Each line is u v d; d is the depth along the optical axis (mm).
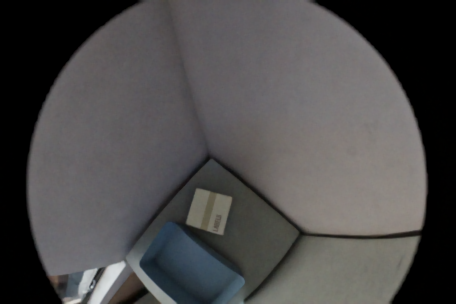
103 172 173
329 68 50
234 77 136
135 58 87
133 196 298
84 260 176
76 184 118
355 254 126
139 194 317
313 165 164
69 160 88
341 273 129
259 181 368
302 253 303
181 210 421
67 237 110
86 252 182
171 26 74
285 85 101
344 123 80
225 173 461
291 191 272
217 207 348
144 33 59
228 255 369
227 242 384
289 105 120
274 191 342
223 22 59
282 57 73
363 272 83
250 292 320
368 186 92
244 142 265
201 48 110
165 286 277
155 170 321
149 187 341
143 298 978
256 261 359
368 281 62
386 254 58
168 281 308
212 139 373
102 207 207
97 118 106
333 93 67
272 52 74
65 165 83
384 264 52
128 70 95
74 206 124
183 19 62
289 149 182
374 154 66
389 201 65
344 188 135
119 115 140
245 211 415
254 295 318
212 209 346
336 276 135
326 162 138
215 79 160
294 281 234
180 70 168
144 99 161
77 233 143
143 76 124
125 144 190
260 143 227
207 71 151
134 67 99
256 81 122
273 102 134
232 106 195
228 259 365
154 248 330
